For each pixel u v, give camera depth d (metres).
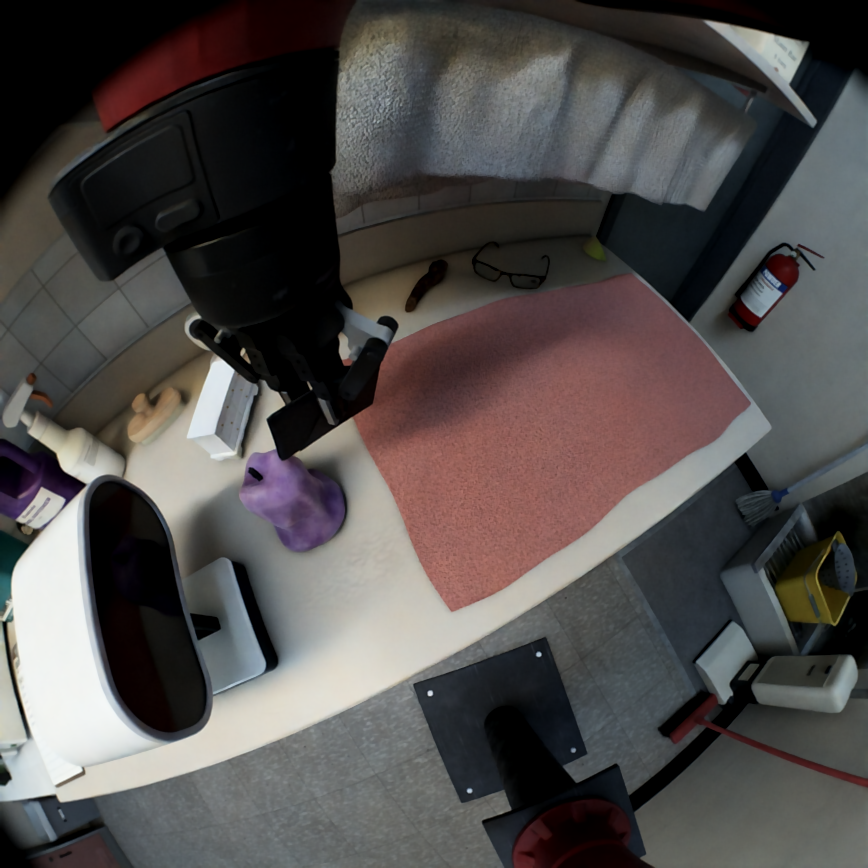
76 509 0.115
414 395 0.428
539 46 0.084
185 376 0.410
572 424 0.440
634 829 0.393
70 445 0.232
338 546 0.362
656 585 1.333
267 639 0.311
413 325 0.473
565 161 0.211
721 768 0.868
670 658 1.240
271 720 0.291
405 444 0.404
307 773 0.953
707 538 1.430
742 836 0.517
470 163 0.188
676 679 1.213
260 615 0.322
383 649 0.334
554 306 0.515
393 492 0.383
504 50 0.088
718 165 0.232
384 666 0.329
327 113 0.050
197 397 0.400
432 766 1.030
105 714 0.088
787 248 0.753
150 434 0.356
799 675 0.804
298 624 0.330
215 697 0.286
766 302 0.909
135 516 0.175
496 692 1.133
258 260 0.082
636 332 0.522
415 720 1.081
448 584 0.358
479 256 0.552
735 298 1.125
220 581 0.295
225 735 0.274
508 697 1.132
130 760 0.221
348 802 0.937
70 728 0.073
